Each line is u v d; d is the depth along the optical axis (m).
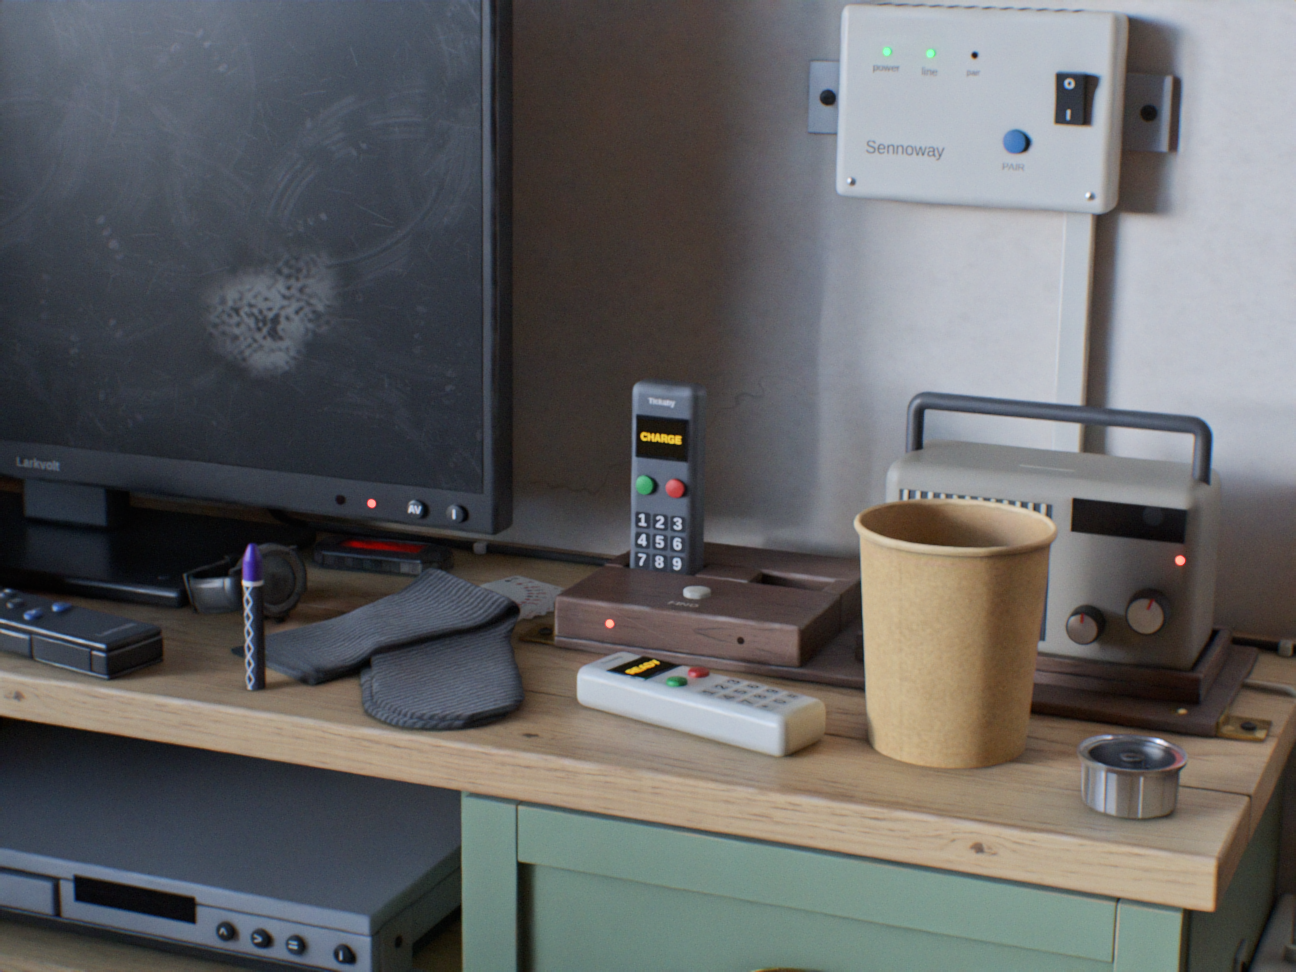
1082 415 1.547
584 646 1.616
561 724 1.479
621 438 1.832
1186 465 1.563
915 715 1.412
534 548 1.864
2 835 1.698
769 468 1.793
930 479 1.552
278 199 1.685
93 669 1.550
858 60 1.662
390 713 1.480
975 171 1.649
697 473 1.660
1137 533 1.509
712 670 1.584
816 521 1.788
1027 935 1.338
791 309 1.760
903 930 1.374
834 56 1.707
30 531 1.836
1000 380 1.714
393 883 1.627
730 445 1.800
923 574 1.384
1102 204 1.623
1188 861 1.294
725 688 1.466
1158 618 1.498
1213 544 1.557
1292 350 1.634
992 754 1.418
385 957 1.591
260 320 1.711
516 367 1.851
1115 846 1.308
